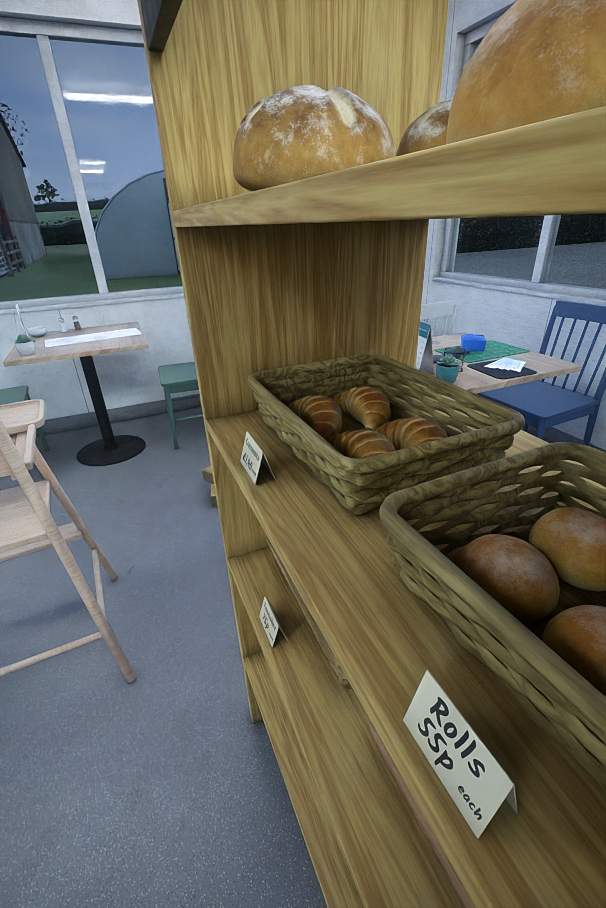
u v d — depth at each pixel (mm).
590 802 266
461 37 2746
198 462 2710
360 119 409
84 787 1153
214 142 633
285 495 576
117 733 1273
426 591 382
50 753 1231
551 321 2337
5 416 1407
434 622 388
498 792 242
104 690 1393
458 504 544
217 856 1017
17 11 2241
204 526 2132
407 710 309
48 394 3066
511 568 364
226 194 668
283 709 1013
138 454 2837
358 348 874
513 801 253
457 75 2835
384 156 430
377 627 385
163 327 3171
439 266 3391
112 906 948
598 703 230
